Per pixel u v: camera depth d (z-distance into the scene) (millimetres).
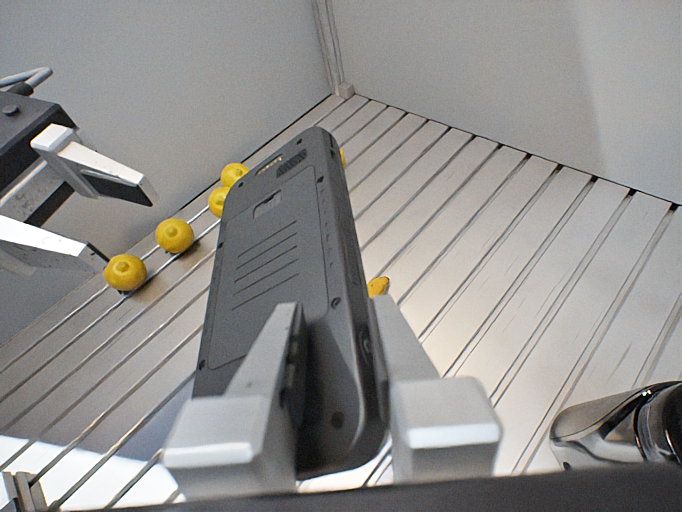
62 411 482
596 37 417
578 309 427
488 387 397
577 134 513
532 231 503
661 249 451
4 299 540
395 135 689
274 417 58
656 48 386
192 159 651
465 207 552
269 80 684
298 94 755
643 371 387
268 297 121
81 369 515
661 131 437
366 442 78
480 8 485
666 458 205
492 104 577
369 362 90
